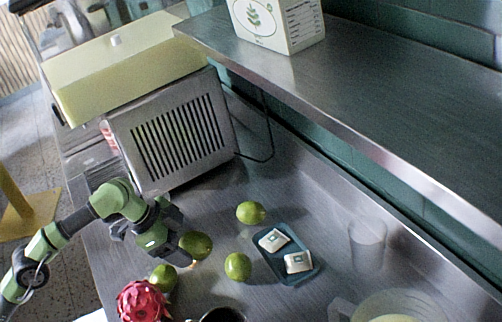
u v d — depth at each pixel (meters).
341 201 0.912
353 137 0.416
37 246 0.682
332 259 0.819
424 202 0.671
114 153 1.413
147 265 0.963
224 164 1.184
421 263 0.700
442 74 0.438
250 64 0.601
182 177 1.130
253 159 1.135
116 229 0.801
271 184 1.058
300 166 1.043
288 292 0.791
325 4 0.685
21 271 0.674
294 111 0.998
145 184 1.096
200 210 1.062
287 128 1.082
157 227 0.709
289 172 1.073
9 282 0.693
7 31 4.486
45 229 0.690
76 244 2.459
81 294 2.124
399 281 0.724
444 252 0.633
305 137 1.007
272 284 0.818
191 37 0.768
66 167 1.436
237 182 1.105
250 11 0.616
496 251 0.533
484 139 0.338
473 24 0.424
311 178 1.012
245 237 0.943
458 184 0.311
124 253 1.017
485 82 0.401
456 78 0.424
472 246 0.585
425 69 0.457
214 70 1.021
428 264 0.679
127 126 1.003
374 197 0.786
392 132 0.389
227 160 1.162
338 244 0.843
